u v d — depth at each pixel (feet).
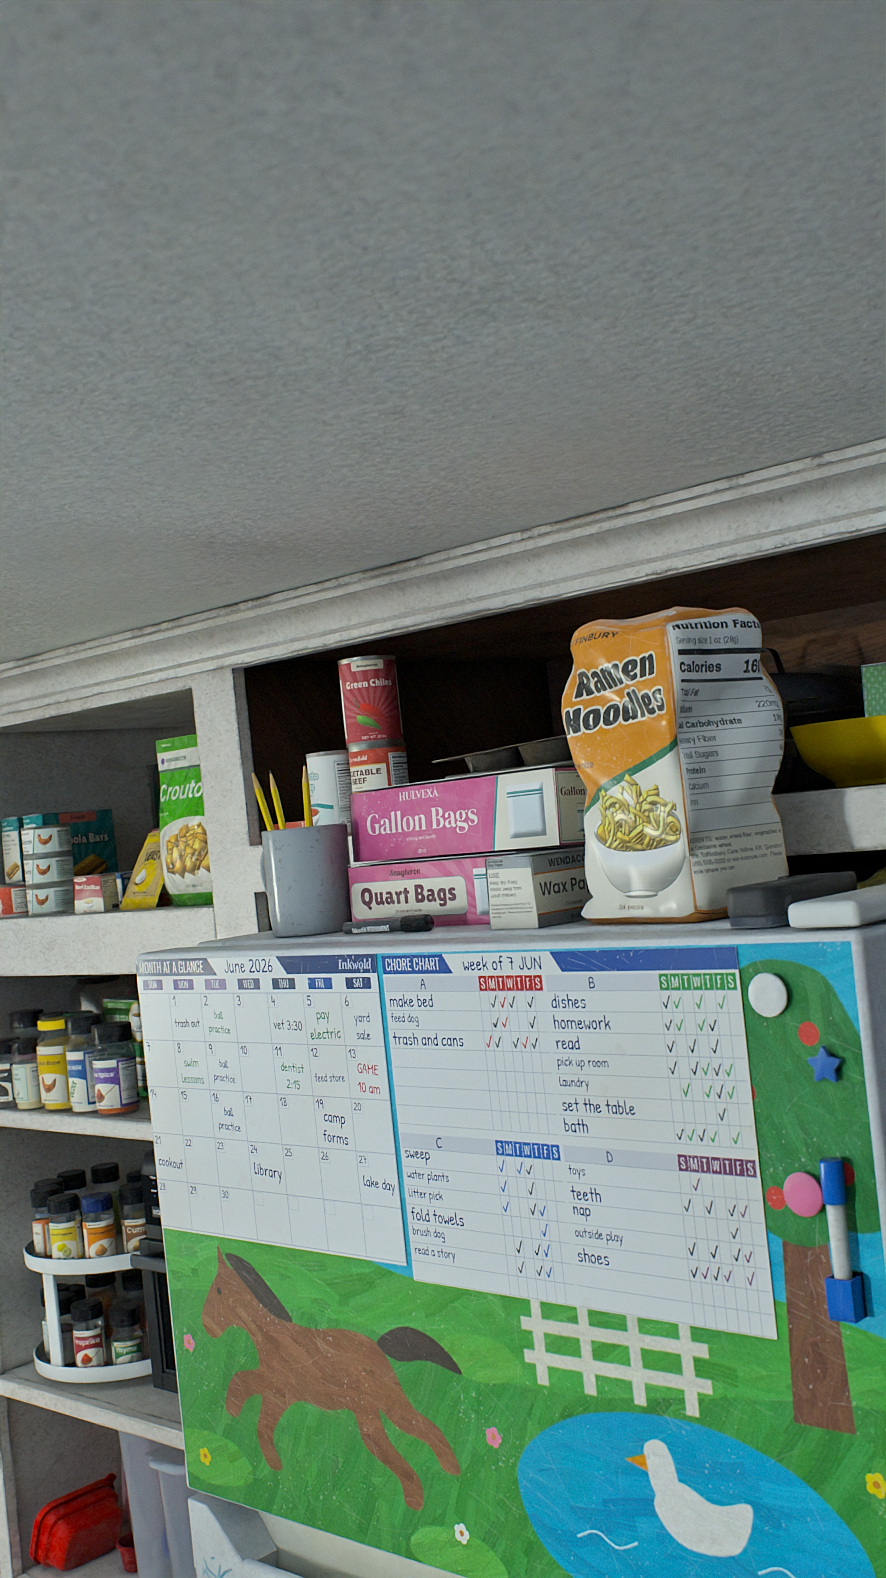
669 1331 4.134
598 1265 4.270
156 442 3.650
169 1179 5.501
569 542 5.185
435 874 5.264
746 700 4.520
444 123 2.130
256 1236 5.208
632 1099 4.164
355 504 4.580
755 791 4.483
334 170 2.246
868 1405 3.763
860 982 3.720
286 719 6.739
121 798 8.930
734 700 4.508
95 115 2.004
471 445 3.997
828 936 3.771
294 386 3.309
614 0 1.849
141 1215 8.339
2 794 8.391
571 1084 4.296
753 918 4.039
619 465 4.416
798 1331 3.878
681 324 3.151
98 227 2.363
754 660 4.544
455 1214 4.609
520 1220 4.445
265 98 2.005
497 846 5.099
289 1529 5.440
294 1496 5.165
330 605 5.975
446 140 2.184
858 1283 3.732
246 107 2.025
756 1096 3.919
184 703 7.779
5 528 4.418
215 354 3.037
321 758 6.246
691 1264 4.069
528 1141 4.409
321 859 5.475
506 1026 4.439
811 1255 3.842
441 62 1.958
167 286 2.642
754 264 2.834
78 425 3.439
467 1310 4.607
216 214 2.360
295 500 4.441
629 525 5.010
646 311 3.044
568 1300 4.346
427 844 5.326
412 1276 4.749
